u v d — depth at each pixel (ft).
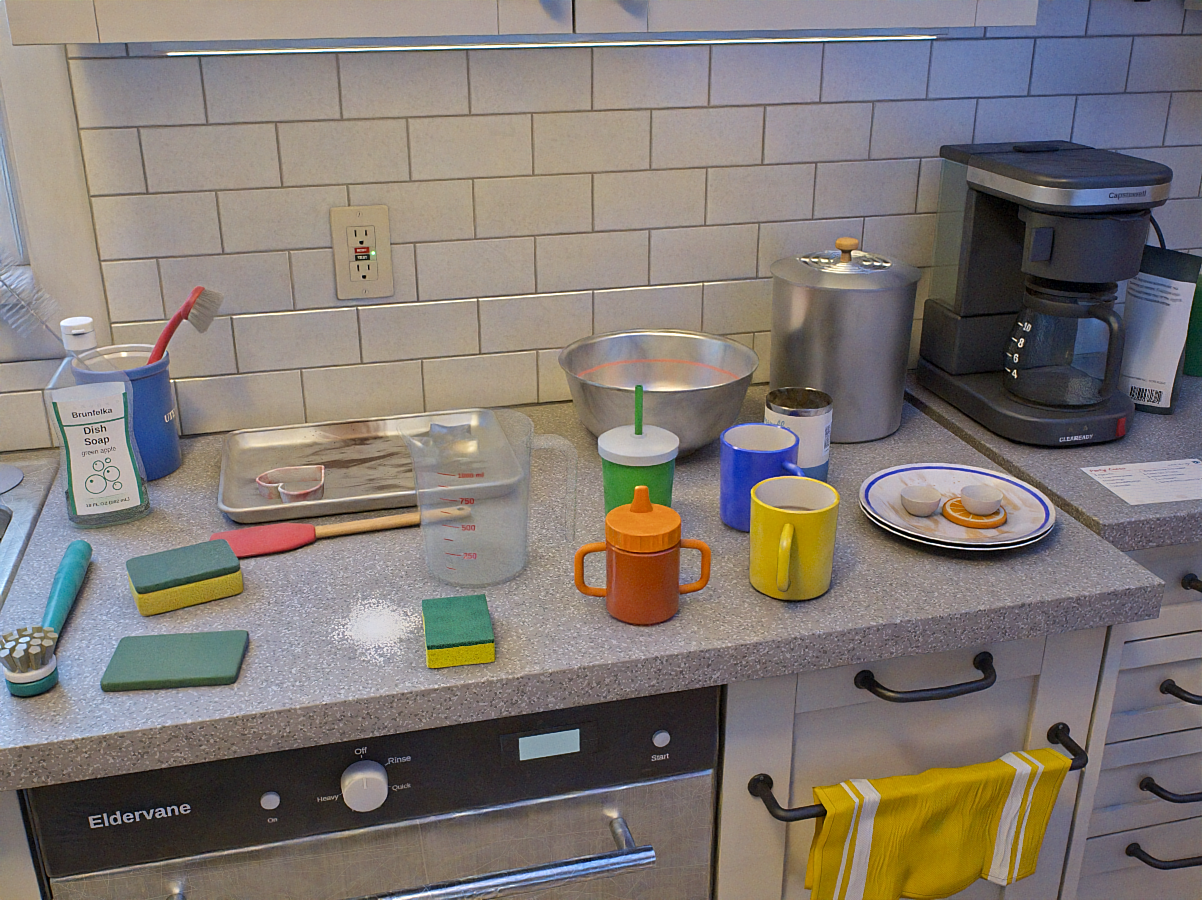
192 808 3.305
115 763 3.078
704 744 3.668
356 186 4.731
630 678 3.380
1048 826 4.222
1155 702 4.761
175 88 4.438
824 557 3.609
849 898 3.826
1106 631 3.966
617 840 3.625
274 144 4.597
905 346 4.780
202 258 4.686
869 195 5.291
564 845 3.695
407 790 3.459
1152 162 4.632
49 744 3.013
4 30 4.225
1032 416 4.727
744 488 4.012
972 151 4.900
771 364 4.958
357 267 4.845
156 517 4.216
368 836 3.501
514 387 5.211
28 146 4.381
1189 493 4.365
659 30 3.702
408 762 3.425
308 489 4.424
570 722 3.513
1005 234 4.952
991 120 5.303
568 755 3.550
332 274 4.835
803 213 5.245
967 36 5.132
